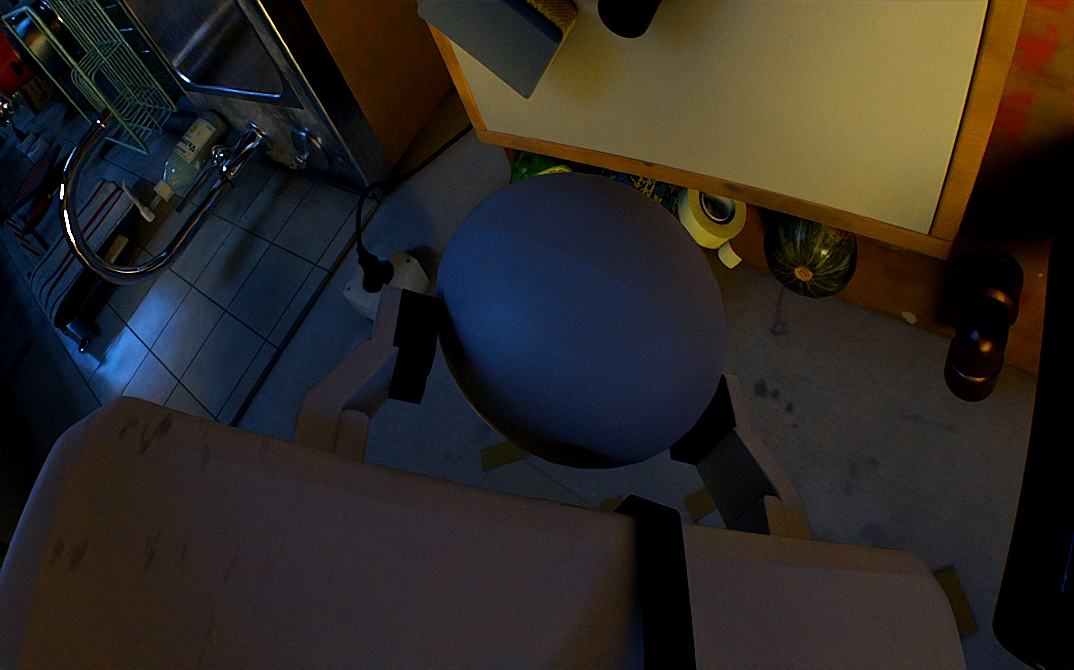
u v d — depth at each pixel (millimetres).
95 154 1329
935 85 220
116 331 870
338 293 711
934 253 284
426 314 132
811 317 463
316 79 632
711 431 136
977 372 313
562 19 324
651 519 102
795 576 101
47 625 65
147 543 79
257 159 823
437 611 84
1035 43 212
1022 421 342
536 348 115
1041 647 164
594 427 115
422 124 787
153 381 765
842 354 436
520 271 118
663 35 310
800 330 462
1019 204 276
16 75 1147
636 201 122
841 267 360
